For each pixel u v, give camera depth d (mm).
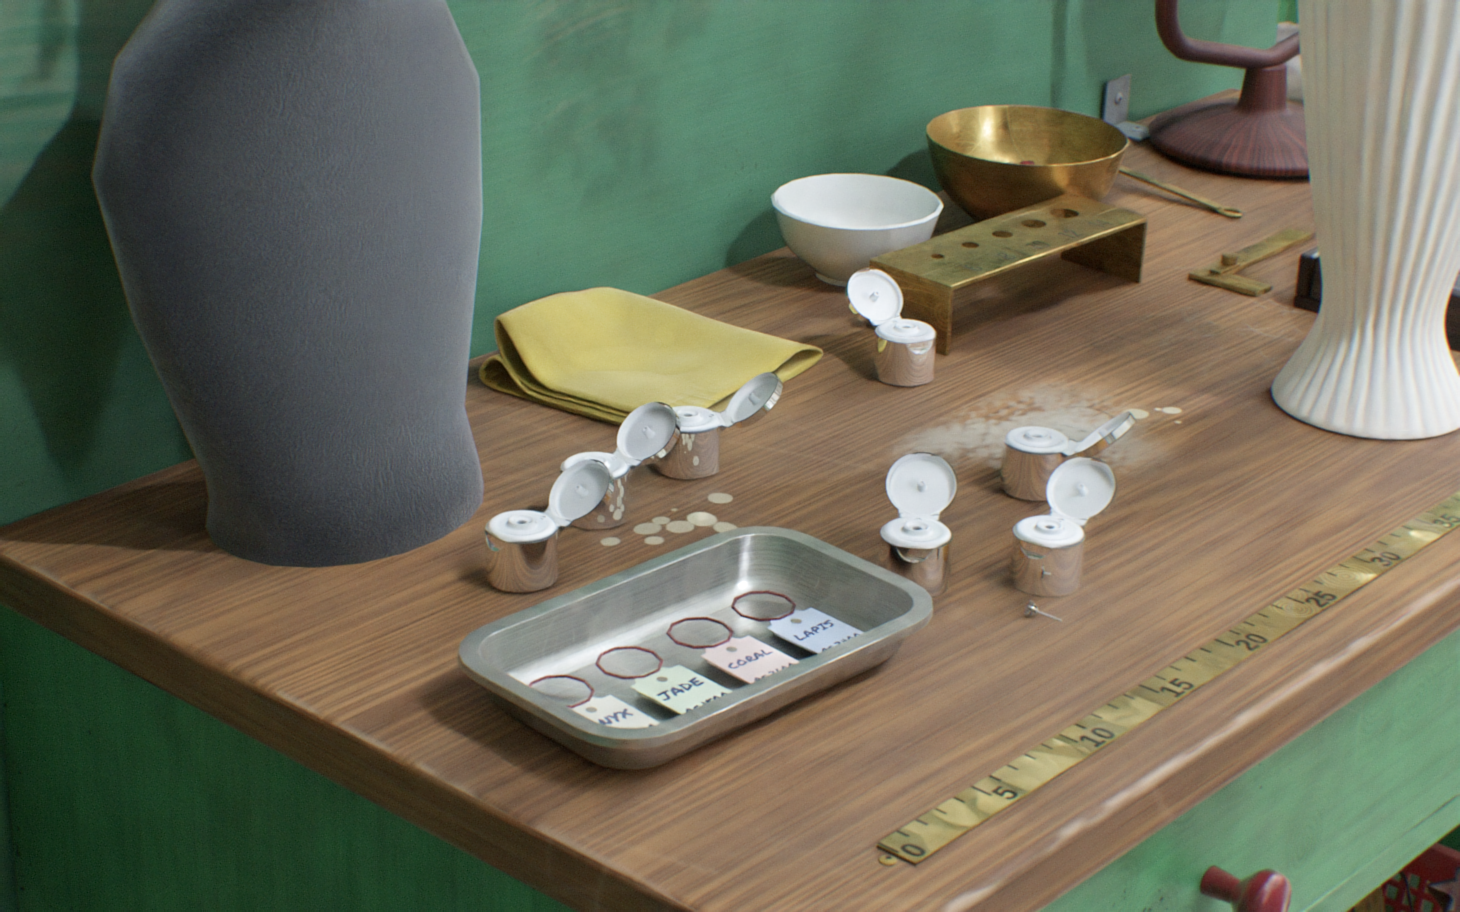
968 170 1411
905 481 1087
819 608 1044
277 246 1030
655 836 898
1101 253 1399
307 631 1023
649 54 1311
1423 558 1104
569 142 1288
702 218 1376
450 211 1106
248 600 1045
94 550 1081
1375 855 1140
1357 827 1117
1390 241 1185
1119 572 1086
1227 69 1715
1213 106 1604
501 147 1255
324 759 970
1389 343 1211
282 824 1014
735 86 1366
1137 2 1617
